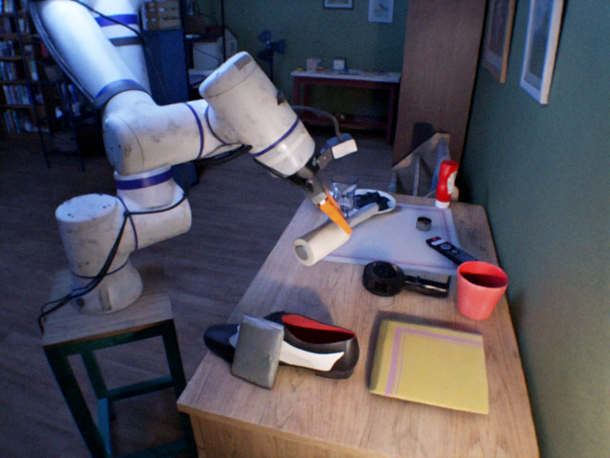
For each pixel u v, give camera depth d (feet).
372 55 15.950
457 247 3.723
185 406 2.282
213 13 16.656
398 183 7.450
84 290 3.546
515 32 4.106
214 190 11.673
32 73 14.803
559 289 2.278
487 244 3.890
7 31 14.217
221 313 7.141
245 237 9.420
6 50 14.514
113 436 4.980
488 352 2.667
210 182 12.174
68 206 3.404
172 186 3.803
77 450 4.764
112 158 2.169
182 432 5.096
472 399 2.263
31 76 15.580
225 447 2.452
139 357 6.185
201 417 2.361
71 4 2.580
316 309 3.039
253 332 2.402
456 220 4.310
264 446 2.339
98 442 3.940
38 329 6.601
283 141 2.159
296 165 2.237
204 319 6.994
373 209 2.771
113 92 2.180
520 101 3.680
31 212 10.359
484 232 4.095
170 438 5.010
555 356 2.180
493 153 4.684
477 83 6.546
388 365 2.487
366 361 2.602
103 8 3.052
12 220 9.959
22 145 15.450
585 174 2.113
